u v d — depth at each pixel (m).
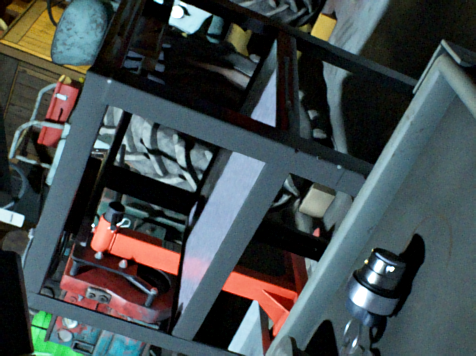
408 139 0.422
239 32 7.587
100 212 3.464
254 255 3.915
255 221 1.498
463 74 0.372
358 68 1.897
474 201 0.348
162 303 2.406
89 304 2.403
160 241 2.421
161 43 1.602
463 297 0.328
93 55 4.533
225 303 4.160
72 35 4.386
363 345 0.408
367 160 2.797
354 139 3.022
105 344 2.457
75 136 1.390
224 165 1.886
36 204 7.338
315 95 3.850
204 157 2.804
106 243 2.369
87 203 1.957
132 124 2.857
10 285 0.064
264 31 1.848
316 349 0.471
